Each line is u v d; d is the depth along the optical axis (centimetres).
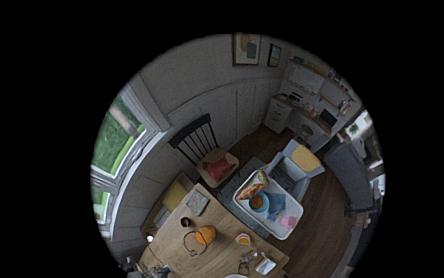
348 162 89.1
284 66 58.6
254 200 54.1
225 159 96.8
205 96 52.3
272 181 58.1
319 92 62.5
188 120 60.3
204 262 43.1
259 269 39.3
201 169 93.7
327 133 82.8
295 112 132.7
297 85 80.6
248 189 51.7
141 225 71.1
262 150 154.9
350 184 103.4
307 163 52.2
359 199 85.2
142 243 81.8
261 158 150.0
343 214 113.4
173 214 52.6
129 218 48.5
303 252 100.0
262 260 43.7
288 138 166.6
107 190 20.8
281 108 112.0
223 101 70.6
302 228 114.4
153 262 36.2
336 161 115.8
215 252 46.1
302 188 59.0
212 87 49.4
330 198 127.4
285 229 49.3
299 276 81.5
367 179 58.3
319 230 110.2
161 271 29.1
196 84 38.4
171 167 79.4
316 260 89.1
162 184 79.5
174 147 61.8
